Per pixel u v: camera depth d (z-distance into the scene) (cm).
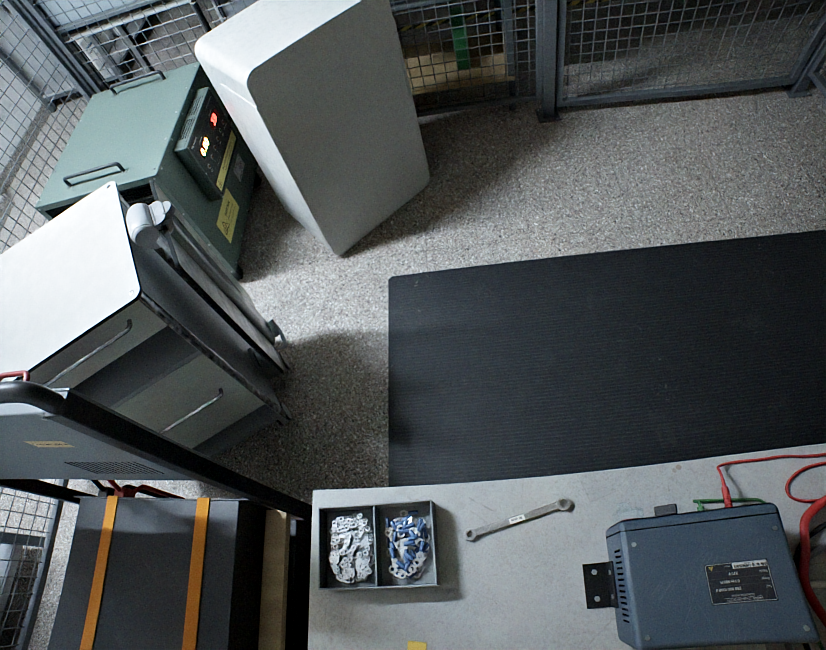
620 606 55.9
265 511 109.0
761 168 181.2
